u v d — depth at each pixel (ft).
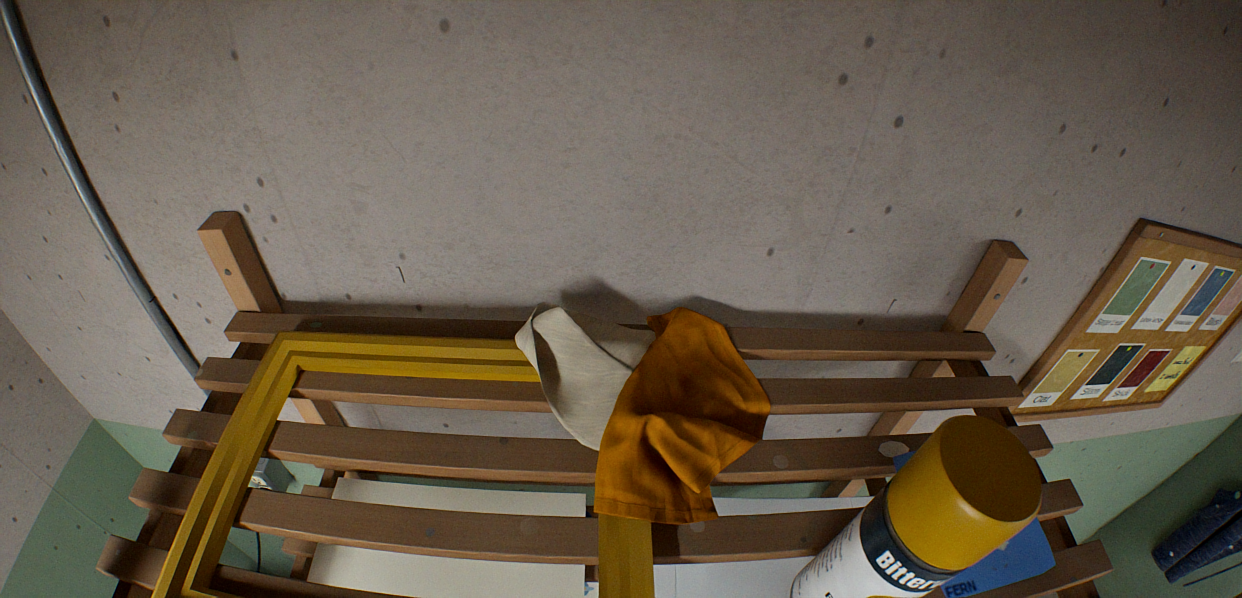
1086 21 1.098
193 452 1.359
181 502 1.166
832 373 2.276
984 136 1.425
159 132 1.347
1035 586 1.095
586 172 1.563
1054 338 2.149
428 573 1.958
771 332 1.827
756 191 1.610
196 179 1.492
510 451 1.416
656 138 1.483
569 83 1.360
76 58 1.103
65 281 1.784
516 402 1.550
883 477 2.521
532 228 1.707
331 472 2.387
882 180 1.566
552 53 1.298
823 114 1.414
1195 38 1.032
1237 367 2.504
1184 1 0.957
